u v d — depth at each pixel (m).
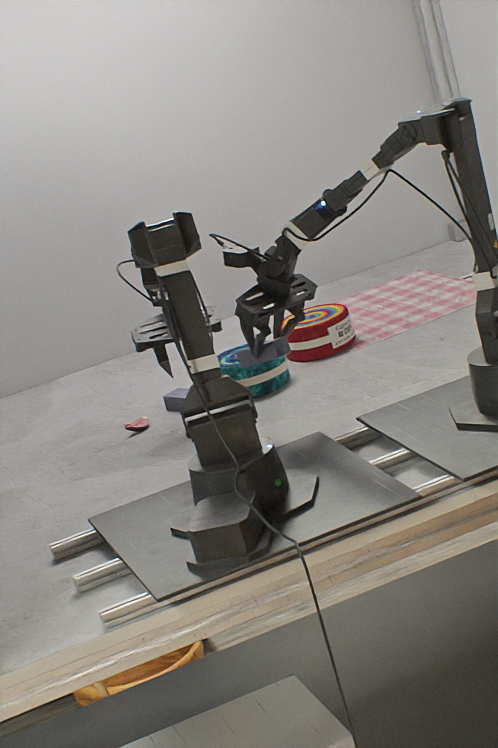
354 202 3.581
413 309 3.242
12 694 2.195
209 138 3.451
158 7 3.366
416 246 3.647
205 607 2.249
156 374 3.285
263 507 2.368
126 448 2.906
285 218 3.538
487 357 2.489
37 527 2.654
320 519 2.313
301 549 2.292
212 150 3.458
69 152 3.364
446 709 3.144
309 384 2.975
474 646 3.343
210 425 2.373
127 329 3.472
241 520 2.234
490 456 2.368
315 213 2.544
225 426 2.377
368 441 2.629
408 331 3.119
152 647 2.248
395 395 2.800
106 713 3.484
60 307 3.418
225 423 2.376
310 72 3.494
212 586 2.260
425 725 3.110
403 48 3.550
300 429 2.764
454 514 2.356
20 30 3.287
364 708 3.226
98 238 3.416
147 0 3.356
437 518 2.348
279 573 2.275
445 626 3.454
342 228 3.583
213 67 3.426
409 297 3.327
